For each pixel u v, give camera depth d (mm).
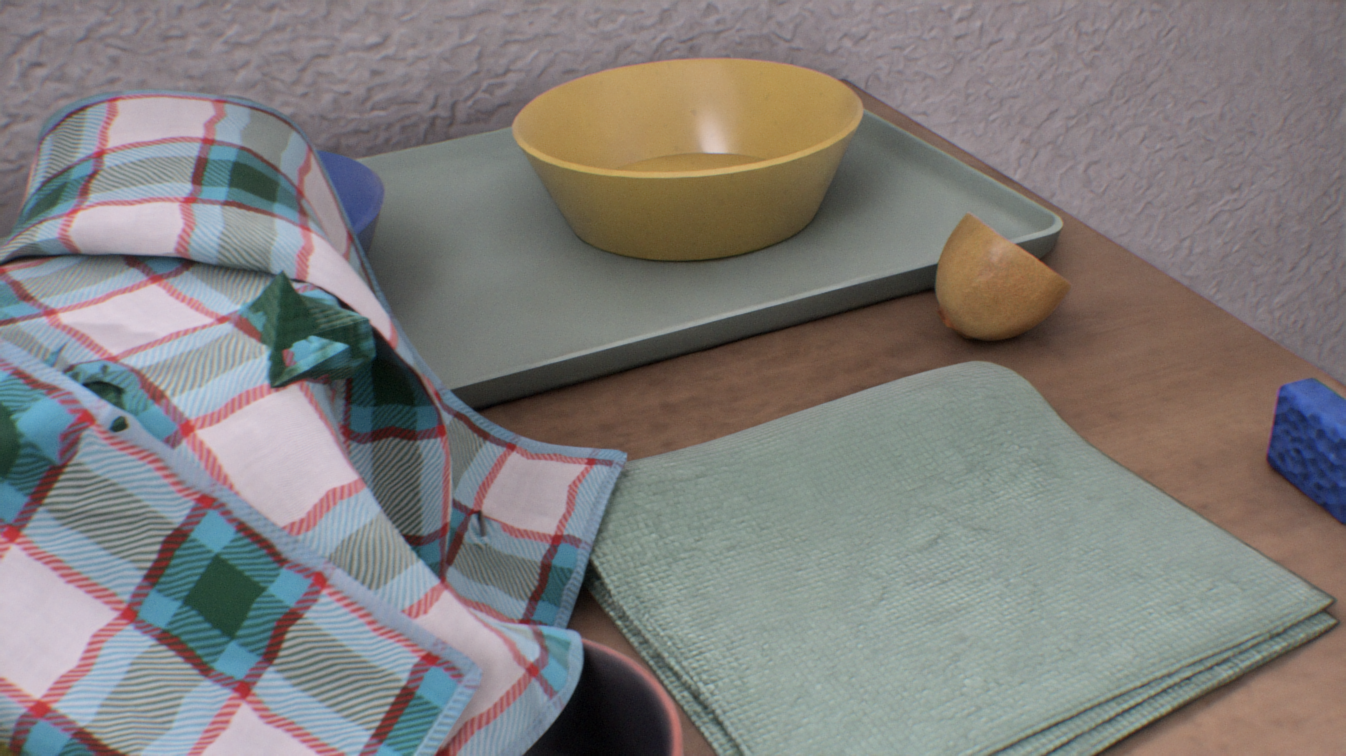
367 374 312
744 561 357
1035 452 390
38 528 238
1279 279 898
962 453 389
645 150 599
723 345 473
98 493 240
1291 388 376
